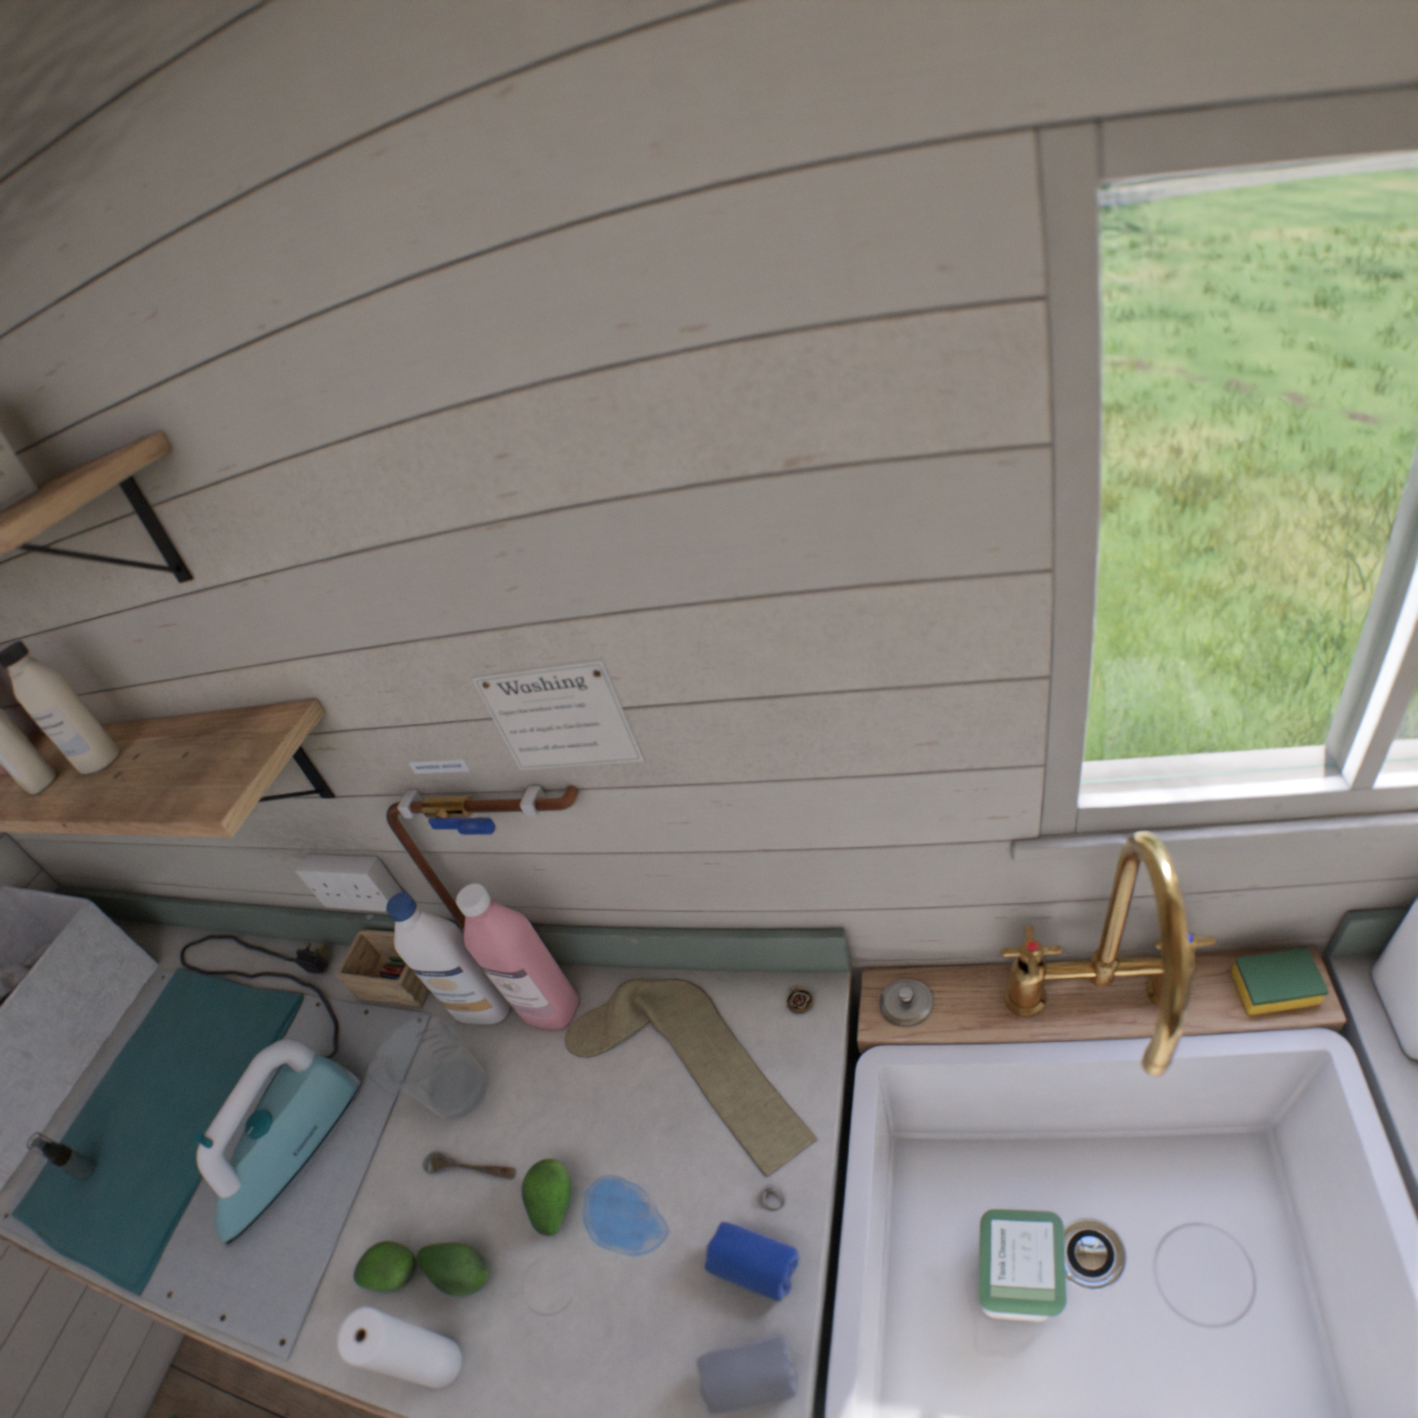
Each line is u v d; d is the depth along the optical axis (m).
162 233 0.513
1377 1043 0.717
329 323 0.551
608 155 0.446
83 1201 0.904
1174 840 0.736
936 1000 0.924
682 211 0.464
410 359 0.564
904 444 0.547
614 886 0.970
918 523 0.586
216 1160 0.805
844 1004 0.944
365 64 0.421
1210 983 0.829
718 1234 0.709
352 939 1.196
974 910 0.880
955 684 0.680
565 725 0.798
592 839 0.915
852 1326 0.665
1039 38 0.359
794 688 0.715
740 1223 0.758
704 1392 0.593
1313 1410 0.629
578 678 0.753
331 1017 1.090
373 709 0.840
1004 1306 0.729
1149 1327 0.742
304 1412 1.357
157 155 0.472
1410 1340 0.534
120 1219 0.874
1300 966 0.778
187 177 0.482
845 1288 0.696
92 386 0.617
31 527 0.516
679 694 0.745
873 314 0.489
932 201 0.432
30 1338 1.193
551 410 0.577
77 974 1.122
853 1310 0.677
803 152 0.427
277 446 0.634
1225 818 0.724
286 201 0.489
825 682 0.704
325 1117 0.927
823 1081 0.869
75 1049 1.100
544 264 0.501
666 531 0.633
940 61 0.378
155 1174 0.923
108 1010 1.170
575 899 1.007
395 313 0.540
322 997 1.124
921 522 0.585
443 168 0.463
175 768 0.810
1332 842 0.712
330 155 0.464
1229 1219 0.803
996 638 0.640
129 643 0.851
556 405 0.574
